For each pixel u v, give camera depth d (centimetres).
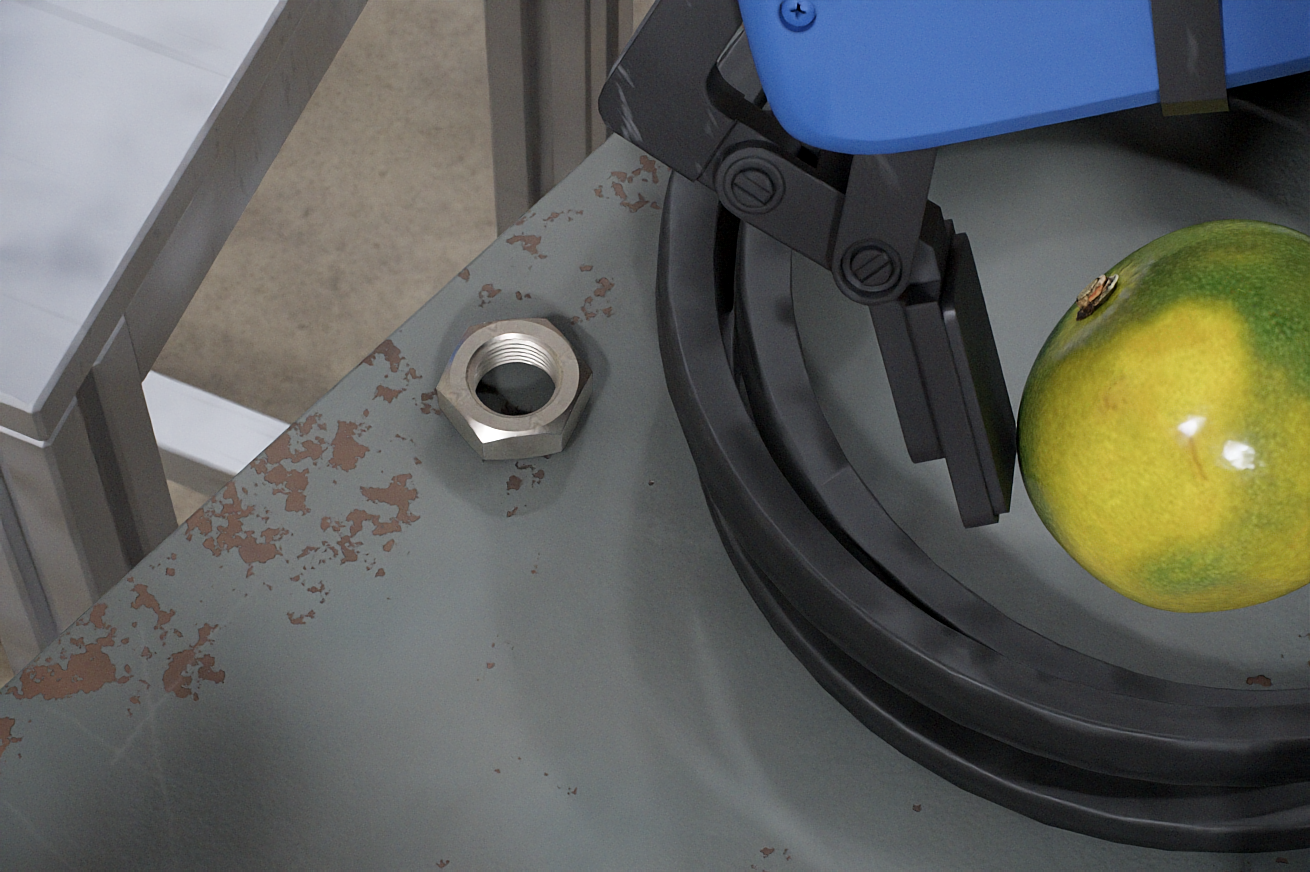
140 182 73.3
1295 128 69.7
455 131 174.1
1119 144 69.4
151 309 75.5
